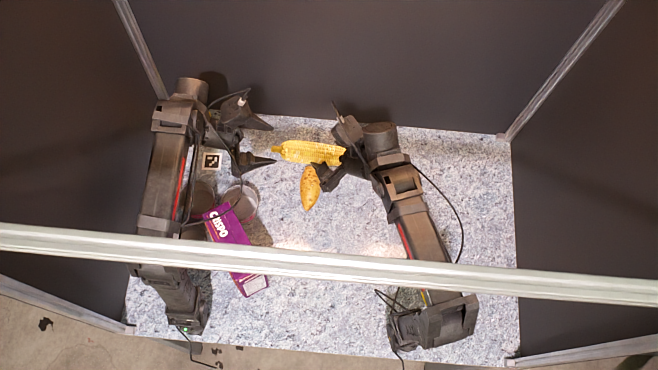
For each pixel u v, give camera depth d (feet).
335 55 3.809
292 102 4.474
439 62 3.784
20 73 2.407
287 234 4.316
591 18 3.227
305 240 4.304
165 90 4.424
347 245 4.303
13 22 2.313
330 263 1.471
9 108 2.347
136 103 3.954
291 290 4.156
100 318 3.454
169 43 3.830
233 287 4.147
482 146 4.670
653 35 2.698
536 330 3.799
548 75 3.815
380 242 4.322
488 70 3.823
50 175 2.771
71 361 6.319
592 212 3.170
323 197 4.442
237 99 3.156
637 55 2.830
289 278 4.189
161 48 3.895
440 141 4.671
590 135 3.274
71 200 3.038
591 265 3.125
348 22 3.461
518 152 4.471
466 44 3.570
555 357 3.361
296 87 4.250
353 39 3.622
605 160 3.073
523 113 4.284
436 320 2.664
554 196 3.709
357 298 4.153
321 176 3.443
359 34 3.567
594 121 3.239
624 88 2.933
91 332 6.449
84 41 3.016
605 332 2.907
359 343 4.031
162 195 2.817
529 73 3.813
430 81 4.016
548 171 3.844
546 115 3.962
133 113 3.911
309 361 6.430
